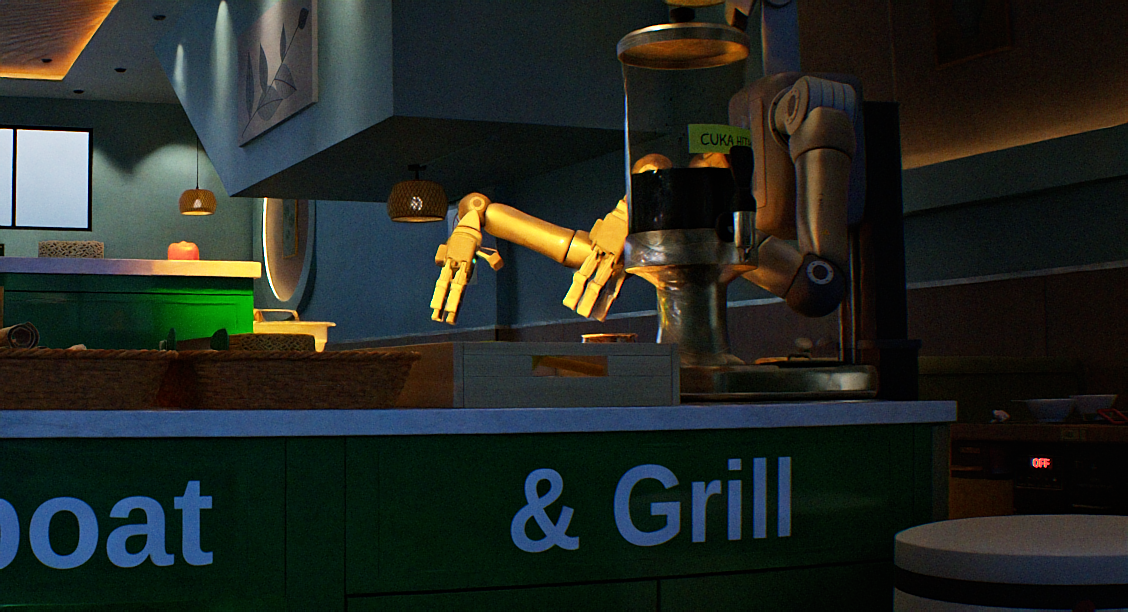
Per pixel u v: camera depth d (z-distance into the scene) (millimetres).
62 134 13077
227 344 1598
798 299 2126
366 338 10126
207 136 9331
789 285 2134
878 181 2439
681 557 1490
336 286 10836
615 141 6722
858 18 5164
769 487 1525
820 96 2242
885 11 5009
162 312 2032
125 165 13136
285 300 12133
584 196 7318
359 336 10329
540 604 1447
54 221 13007
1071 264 4144
